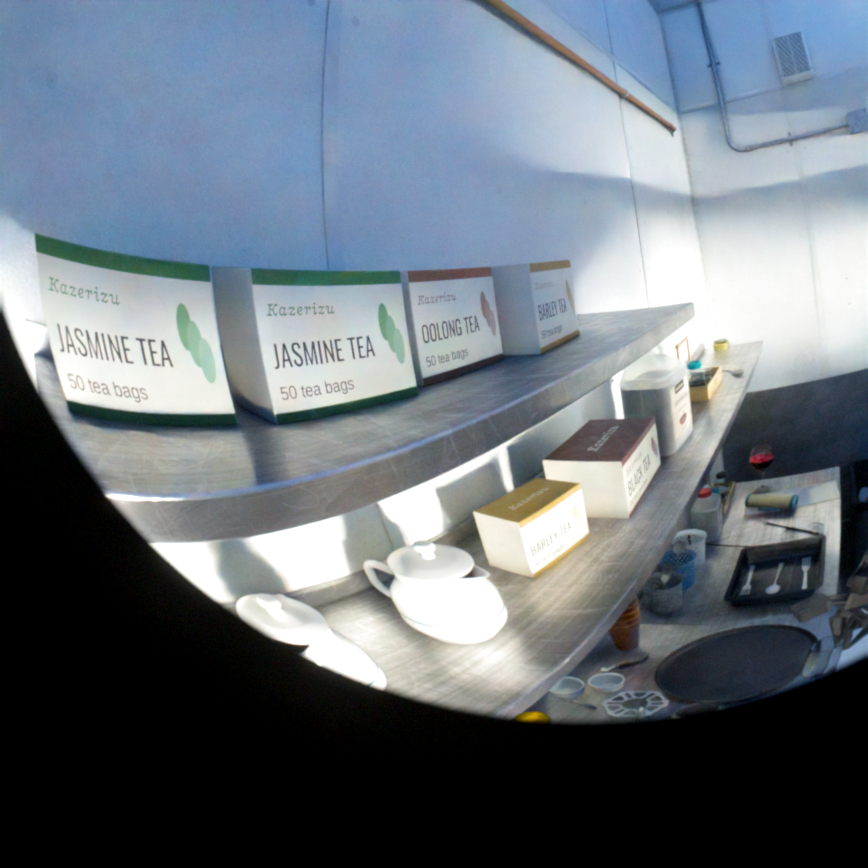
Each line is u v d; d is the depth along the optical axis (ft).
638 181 5.838
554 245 3.660
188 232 1.257
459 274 1.663
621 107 5.843
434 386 1.328
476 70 3.257
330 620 0.738
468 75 3.158
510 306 1.890
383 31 2.495
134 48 1.161
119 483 0.206
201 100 1.430
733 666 1.326
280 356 0.872
